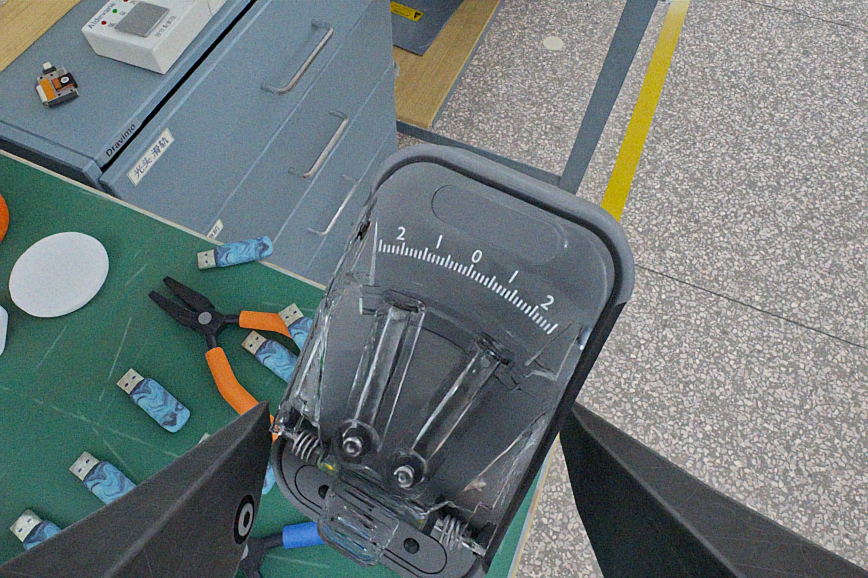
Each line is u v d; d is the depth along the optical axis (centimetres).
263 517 32.1
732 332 115.9
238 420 11.1
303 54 71.7
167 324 37.9
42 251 39.6
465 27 135.5
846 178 134.5
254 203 73.9
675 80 150.8
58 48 55.7
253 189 72.3
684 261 124.1
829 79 150.3
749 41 157.8
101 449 34.0
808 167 136.2
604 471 9.8
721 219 129.3
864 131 141.4
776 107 145.7
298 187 84.3
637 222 129.2
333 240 106.6
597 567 95.7
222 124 61.2
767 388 110.2
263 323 36.7
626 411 108.3
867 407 108.1
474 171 9.7
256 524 31.9
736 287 120.8
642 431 106.5
